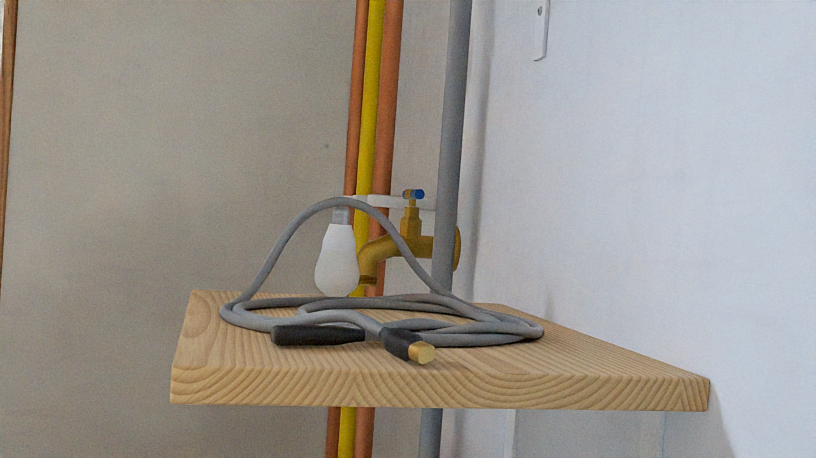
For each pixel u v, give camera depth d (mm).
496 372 401
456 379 395
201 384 367
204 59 1249
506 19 777
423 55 1092
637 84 523
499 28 795
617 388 415
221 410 1274
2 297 1195
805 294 364
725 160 427
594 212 571
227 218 1265
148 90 1231
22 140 1194
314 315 459
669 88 486
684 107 469
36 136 1198
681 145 469
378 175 942
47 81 1199
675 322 463
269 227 1280
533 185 684
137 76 1227
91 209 1219
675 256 468
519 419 681
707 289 436
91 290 1223
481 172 821
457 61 813
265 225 1279
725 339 418
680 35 478
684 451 447
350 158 1155
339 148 1301
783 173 383
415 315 605
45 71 1198
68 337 1218
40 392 1212
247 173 1270
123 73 1222
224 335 453
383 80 941
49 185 1205
